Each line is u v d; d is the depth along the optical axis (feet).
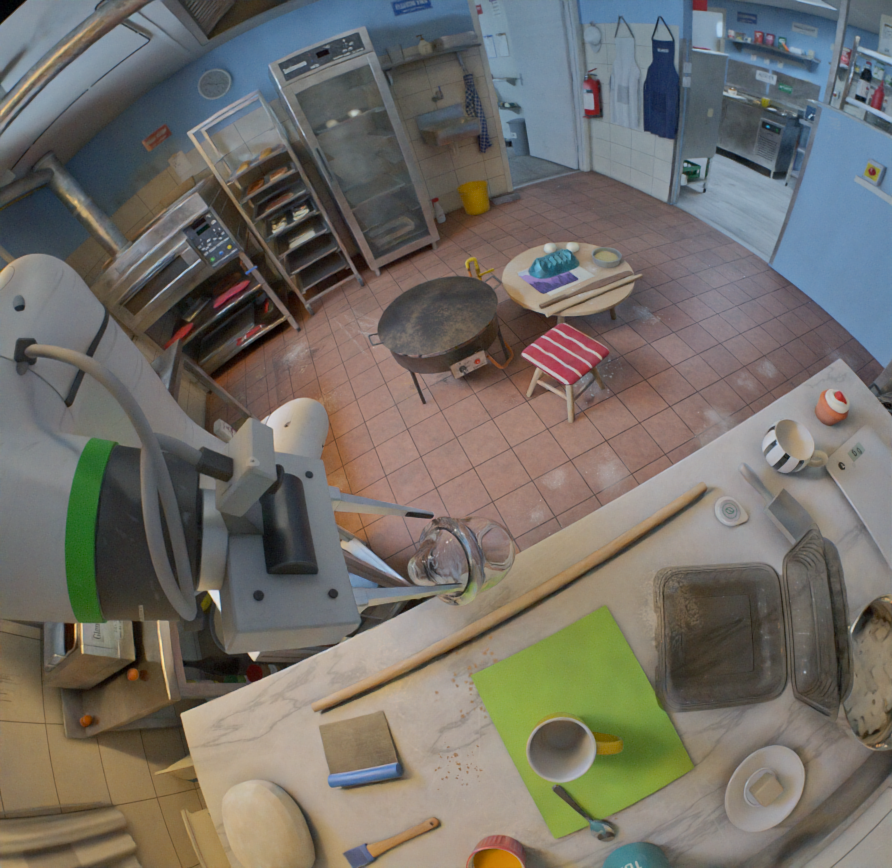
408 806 1.574
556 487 5.176
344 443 6.328
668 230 7.095
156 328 6.708
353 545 4.955
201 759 1.856
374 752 1.703
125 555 0.402
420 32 4.163
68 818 1.436
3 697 1.480
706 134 5.806
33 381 0.326
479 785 1.564
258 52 3.299
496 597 1.927
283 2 1.298
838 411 1.658
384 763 1.665
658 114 5.419
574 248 5.658
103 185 3.839
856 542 1.522
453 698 1.769
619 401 5.487
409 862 1.435
